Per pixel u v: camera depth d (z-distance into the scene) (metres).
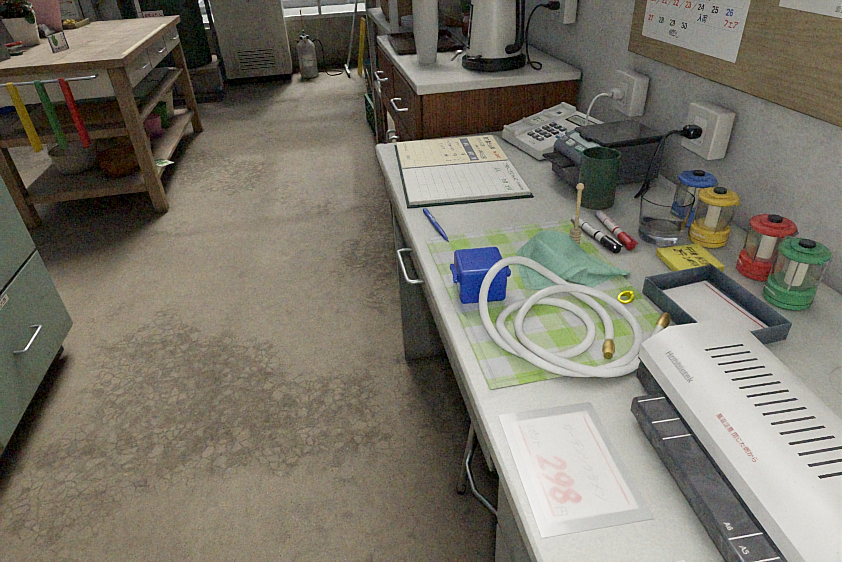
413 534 1.290
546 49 1.691
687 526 0.509
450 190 1.142
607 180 1.031
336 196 2.930
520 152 1.342
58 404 1.701
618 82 1.244
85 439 1.577
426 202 1.109
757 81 0.884
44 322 1.704
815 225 0.835
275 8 4.893
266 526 1.323
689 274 0.828
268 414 1.630
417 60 1.672
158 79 3.398
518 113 1.514
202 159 3.503
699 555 0.486
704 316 0.760
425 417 1.594
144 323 2.040
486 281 0.763
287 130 3.934
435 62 1.637
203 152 3.615
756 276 0.835
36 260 1.711
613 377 0.677
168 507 1.378
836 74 0.748
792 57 0.813
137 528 1.332
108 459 1.513
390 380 1.730
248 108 4.471
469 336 0.754
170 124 3.622
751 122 0.930
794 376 0.570
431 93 1.434
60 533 1.328
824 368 0.674
